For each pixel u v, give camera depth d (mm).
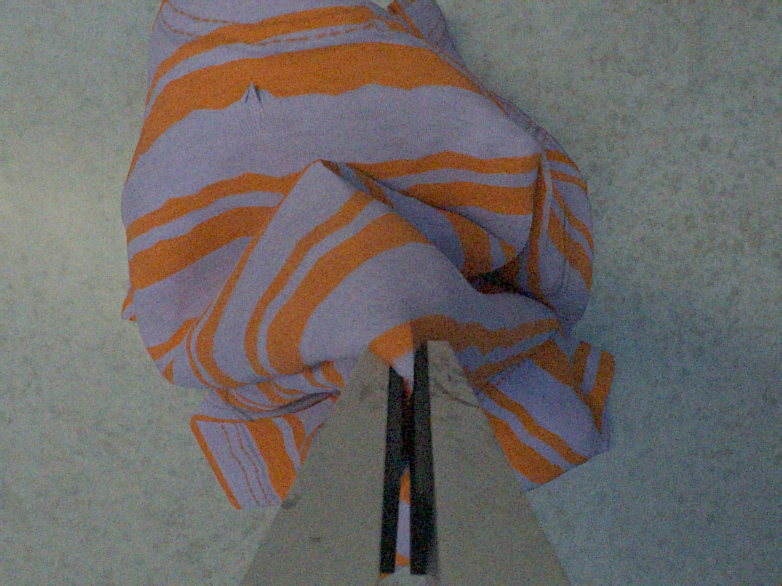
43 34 245
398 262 113
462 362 121
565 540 272
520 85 253
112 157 251
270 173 164
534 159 175
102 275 255
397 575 271
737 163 258
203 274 196
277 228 139
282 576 59
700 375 267
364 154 164
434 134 166
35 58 246
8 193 251
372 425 81
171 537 267
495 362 154
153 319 201
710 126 257
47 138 249
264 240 142
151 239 188
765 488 273
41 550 265
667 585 276
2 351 257
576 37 252
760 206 261
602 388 256
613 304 263
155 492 264
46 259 254
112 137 250
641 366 266
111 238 254
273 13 158
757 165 259
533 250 209
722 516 273
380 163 166
